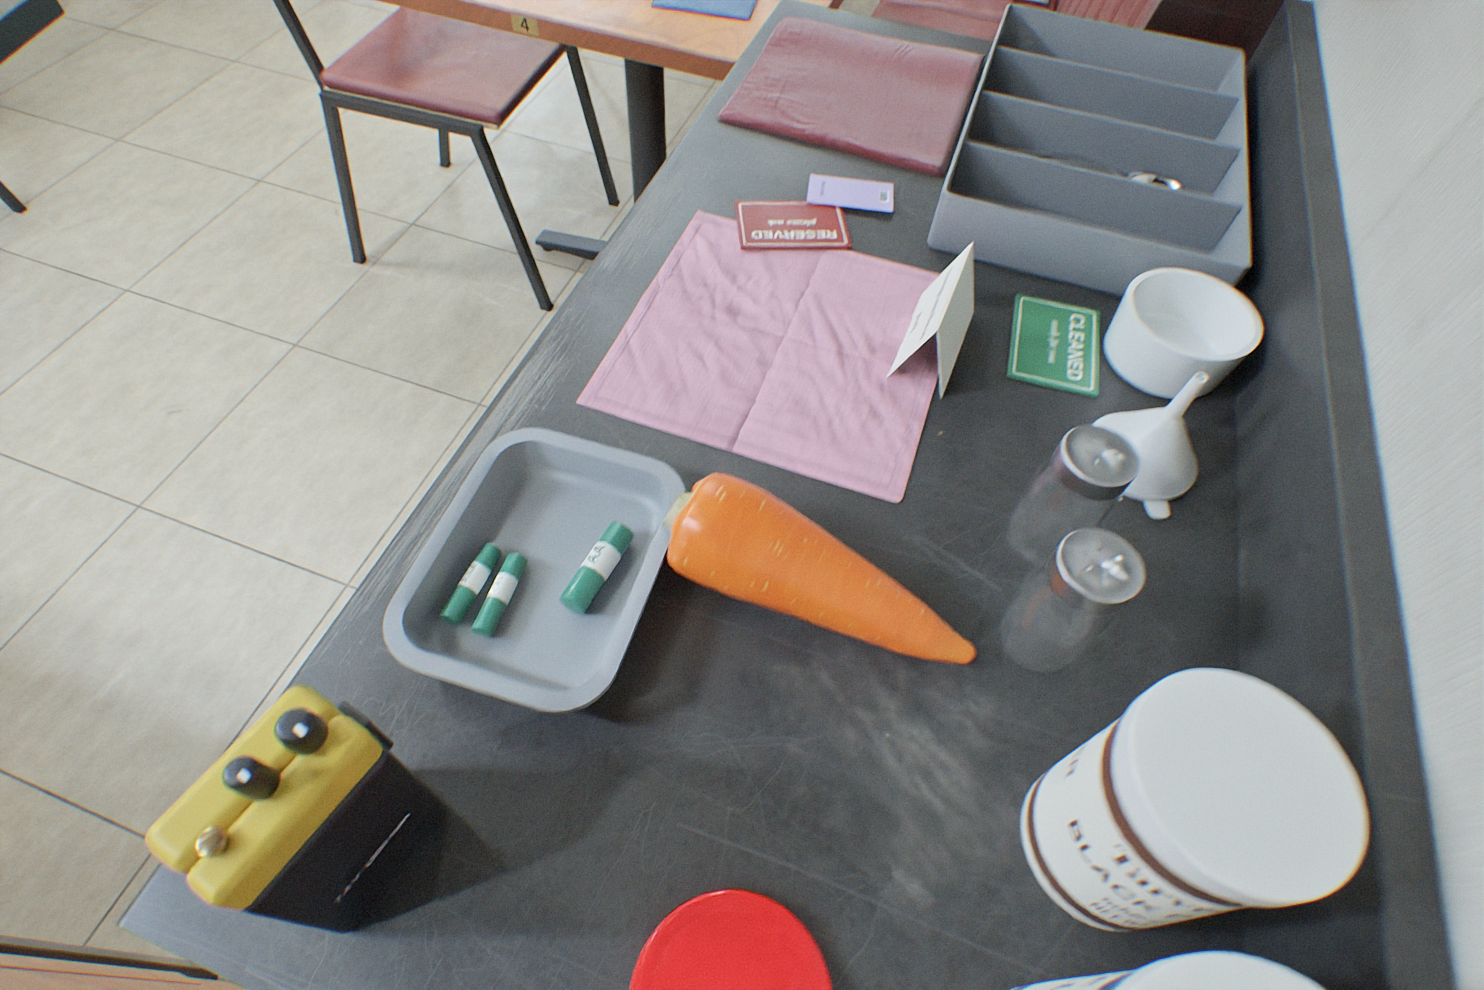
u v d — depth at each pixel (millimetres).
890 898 322
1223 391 493
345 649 373
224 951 302
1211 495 446
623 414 461
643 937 310
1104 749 278
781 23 728
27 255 1840
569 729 356
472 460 439
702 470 442
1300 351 426
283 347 1708
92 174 2023
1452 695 282
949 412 474
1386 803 273
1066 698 374
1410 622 313
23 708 1244
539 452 424
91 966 427
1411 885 258
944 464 451
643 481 417
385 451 1560
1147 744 254
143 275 1818
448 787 339
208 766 1205
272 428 1581
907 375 486
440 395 1649
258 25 2486
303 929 307
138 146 2099
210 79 2298
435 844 326
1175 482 438
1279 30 627
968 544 421
